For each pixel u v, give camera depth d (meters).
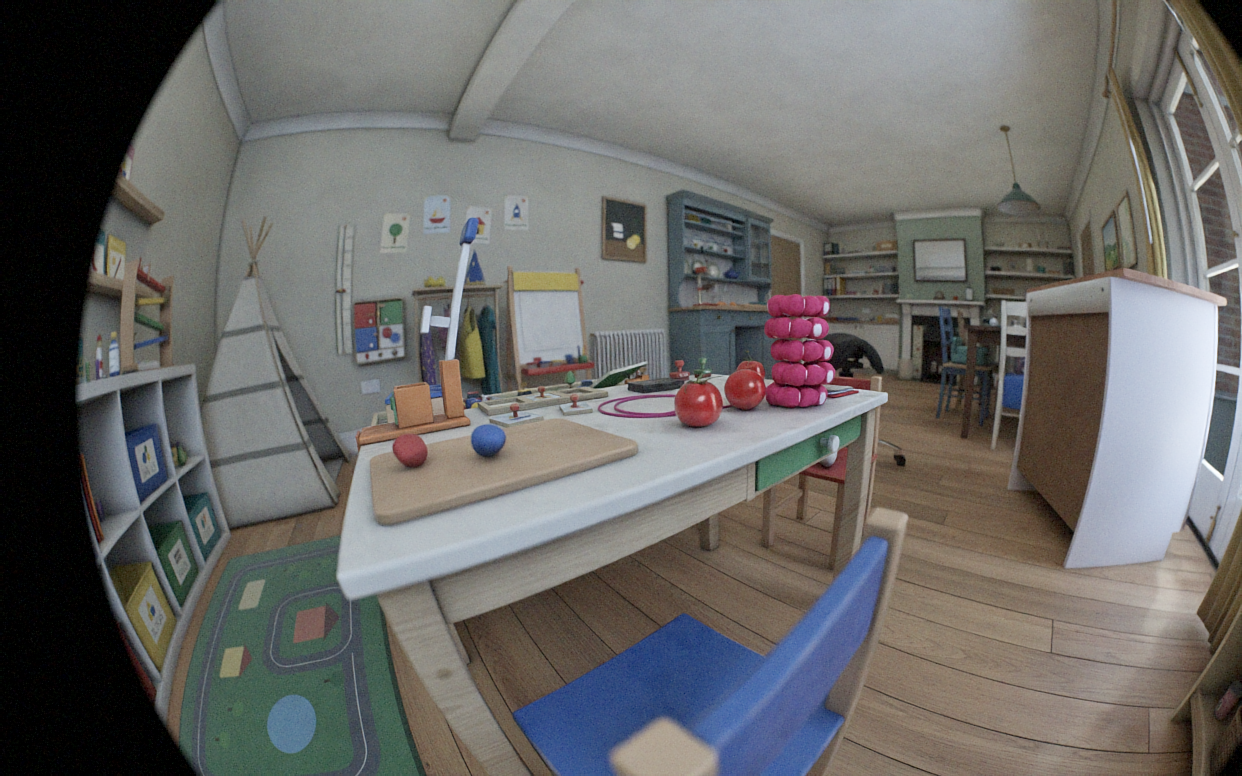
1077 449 0.863
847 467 0.807
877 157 3.172
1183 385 0.536
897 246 5.211
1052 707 0.384
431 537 0.218
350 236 1.712
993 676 0.531
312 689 0.357
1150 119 0.611
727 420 0.564
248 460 0.885
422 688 0.515
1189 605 0.355
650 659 0.406
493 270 2.585
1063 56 0.915
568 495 0.306
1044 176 2.557
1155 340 0.579
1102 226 1.869
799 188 4.323
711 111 2.542
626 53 1.720
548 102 2.156
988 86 1.567
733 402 0.613
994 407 3.037
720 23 1.475
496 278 2.615
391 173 1.823
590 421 0.569
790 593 0.946
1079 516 0.773
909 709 0.520
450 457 0.354
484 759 0.231
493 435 0.347
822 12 1.304
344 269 1.732
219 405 0.780
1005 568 0.886
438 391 0.679
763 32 1.545
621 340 3.392
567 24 1.350
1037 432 1.193
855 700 0.304
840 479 0.976
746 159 3.514
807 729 0.294
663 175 3.599
